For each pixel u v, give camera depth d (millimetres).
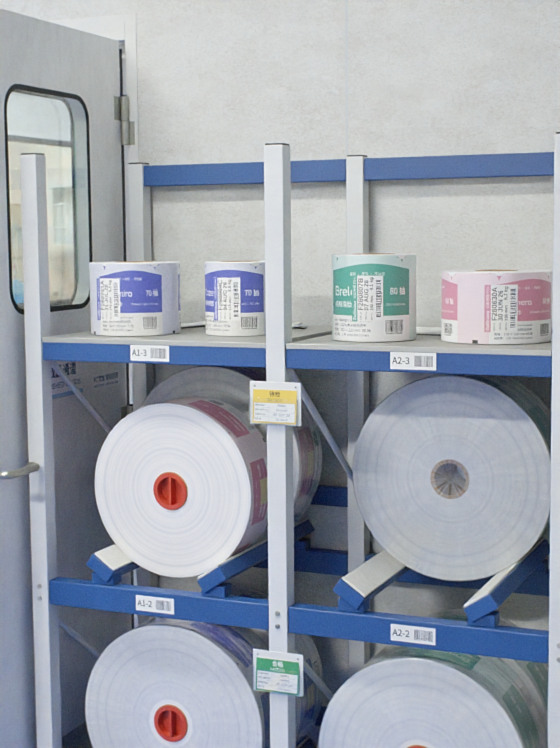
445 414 3069
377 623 2886
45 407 3184
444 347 2766
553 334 2667
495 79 3228
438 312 3343
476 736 2872
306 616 2952
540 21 3171
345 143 3397
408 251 3358
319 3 3388
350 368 2852
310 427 3359
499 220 3258
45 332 3173
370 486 3160
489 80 3234
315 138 3428
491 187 3258
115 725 3264
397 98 3331
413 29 3297
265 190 2887
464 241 3298
